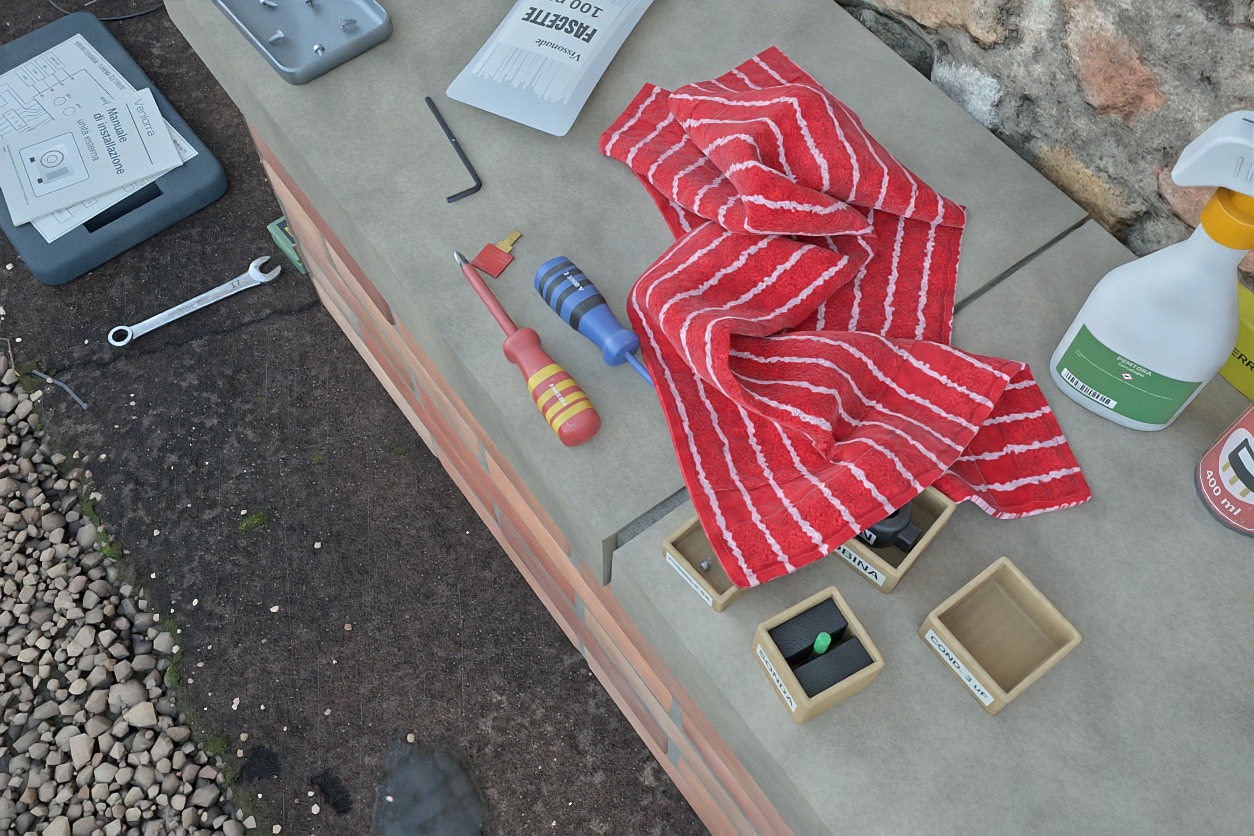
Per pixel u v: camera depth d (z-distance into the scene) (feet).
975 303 2.409
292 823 3.437
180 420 4.128
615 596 2.306
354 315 3.886
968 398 2.217
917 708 1.976
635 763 3.525
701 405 2.243
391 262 2.461
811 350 2.221
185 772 3.517
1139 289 1.995
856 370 2.233
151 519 3.942
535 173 2.581
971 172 2.588
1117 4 2.269
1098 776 1.920
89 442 4.089
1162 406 2.148
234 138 4.812
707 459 2.160
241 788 3.488
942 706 1.978
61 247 4.375
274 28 2.799
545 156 2.606
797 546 2.032
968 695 1.988
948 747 1.943
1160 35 2.212
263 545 3.898
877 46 2.790
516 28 2.704
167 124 4.690
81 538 3.924
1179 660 2.021
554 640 3.722
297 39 2.780
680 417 2.195
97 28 4.977
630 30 2.748
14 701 3.657
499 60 2.662
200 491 3.987
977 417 2.190
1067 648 1.931
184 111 4.887
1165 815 1.889
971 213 2.529
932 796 1.902
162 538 3.904
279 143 2.773
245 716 3.604
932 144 2.630
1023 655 2.008
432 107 2.665
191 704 3.622
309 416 4.140
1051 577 2.099
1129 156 2.456
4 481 3.995
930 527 2.131
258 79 2.724
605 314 2.305
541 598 3.733
